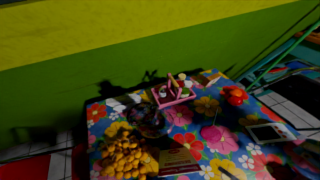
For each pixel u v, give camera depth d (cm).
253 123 41.5
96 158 39.2
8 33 24.6
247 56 79.5
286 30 62.1
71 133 115.5
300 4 45.6
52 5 22.6
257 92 124.6
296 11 49.0
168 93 53.1
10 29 24.0
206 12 35.3
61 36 28.6
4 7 21.3
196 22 37.8
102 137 43.7
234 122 42.4
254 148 36.6
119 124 46.4
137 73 55.5
